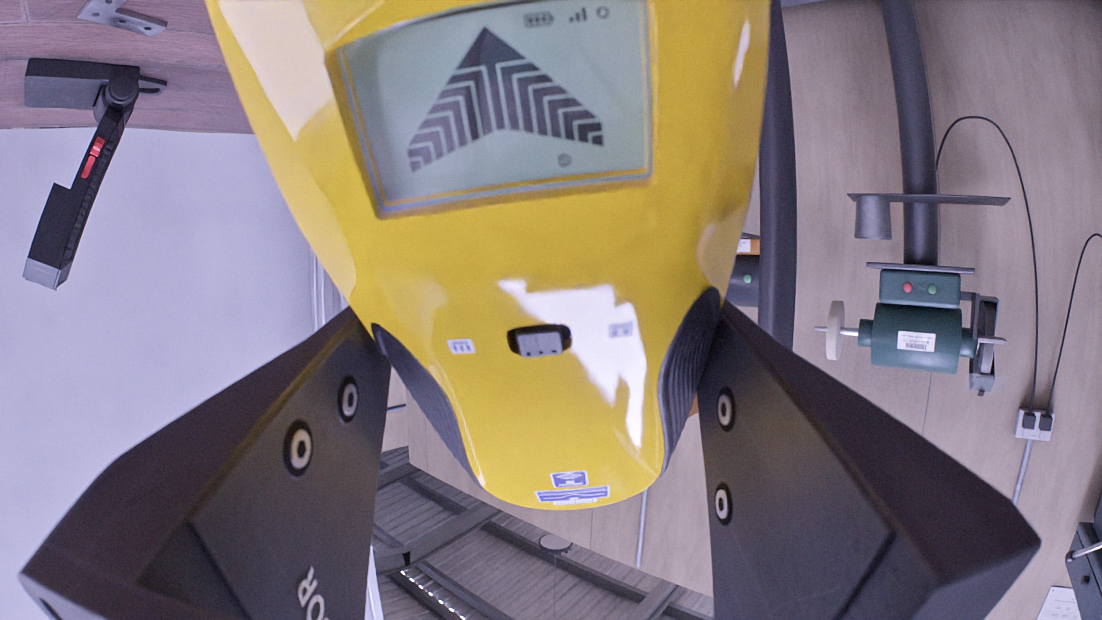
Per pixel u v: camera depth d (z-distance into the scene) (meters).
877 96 1.153
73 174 0.356
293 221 0.560
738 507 0.079
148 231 0.432
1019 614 0.854
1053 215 0.831
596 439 0.101
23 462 0.324
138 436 0.432
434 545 5.600
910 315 0.943
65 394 0.368
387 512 6.752
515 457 0.107
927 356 0.907
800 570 0.057
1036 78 0.792
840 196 1.280
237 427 0.056
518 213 0.059
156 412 0.450
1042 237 0.864
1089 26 0.608
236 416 0.058
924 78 0.865
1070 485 0.796
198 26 0.236
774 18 0.194
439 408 0.097
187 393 0.480
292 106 0.050
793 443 0.062
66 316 0.367
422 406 0.103
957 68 0.964
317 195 0.058
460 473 2.630
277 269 0.550
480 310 0.070
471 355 0.078
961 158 1.009
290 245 0.561
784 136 0.200
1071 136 0.749
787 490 0.063
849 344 1.299
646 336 0.076
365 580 0.086
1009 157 0.905
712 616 4.269
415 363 0.084
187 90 0.336
